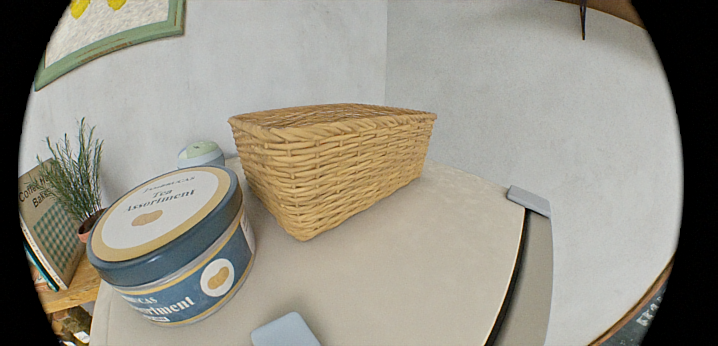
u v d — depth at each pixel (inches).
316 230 8.16
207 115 15.48
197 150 10.91
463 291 5.55
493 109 18.34
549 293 4.38
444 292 5.64
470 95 20.10
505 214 9.70
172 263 3.19
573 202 12.27
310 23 18.20
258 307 5.01
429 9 18.95
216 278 4.54
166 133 13.00
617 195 7.02
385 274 6.60
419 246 7.89
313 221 7.87
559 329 12.14
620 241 6.31
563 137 12.19
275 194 7.48
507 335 3.63
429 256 7.31
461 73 19.91
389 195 11.71
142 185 5.86
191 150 10.73
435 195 11.98
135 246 2.83
